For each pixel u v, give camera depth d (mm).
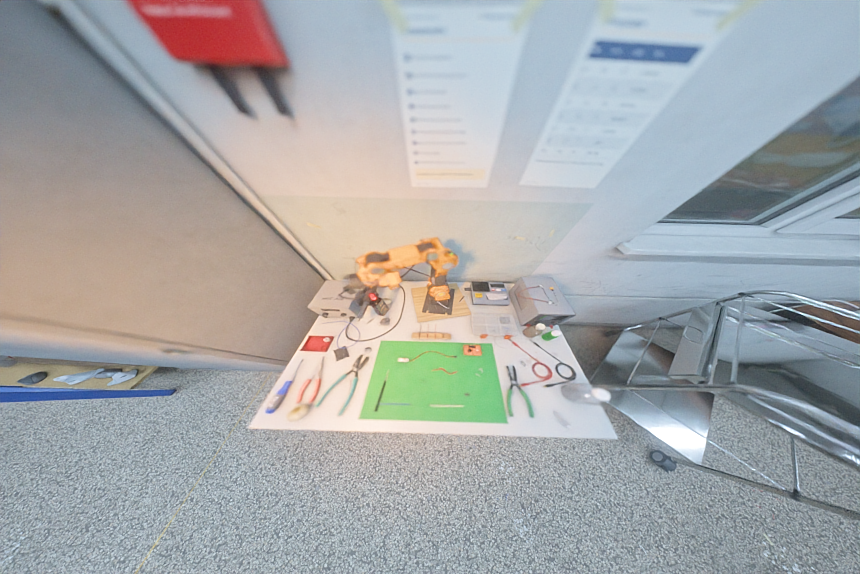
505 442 952
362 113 360
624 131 374
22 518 750
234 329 518
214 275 466
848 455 444
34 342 337
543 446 943
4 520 746
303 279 775
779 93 322
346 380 562
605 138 386
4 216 238
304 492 814
